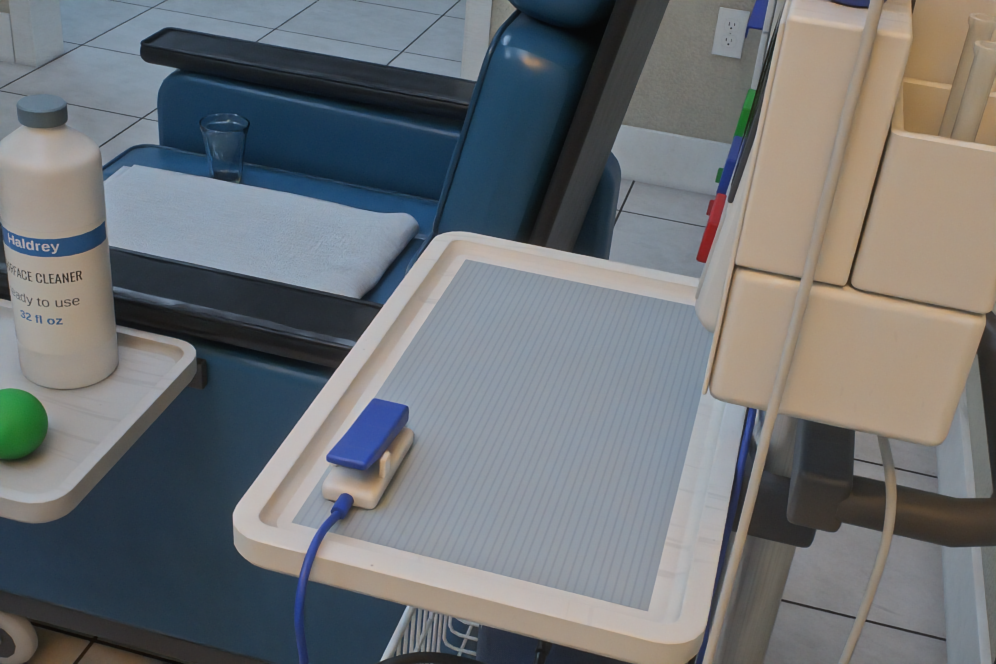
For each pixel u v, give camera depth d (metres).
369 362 0.704
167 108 1.941
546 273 0.823
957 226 0.421
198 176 1.808
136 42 3.802
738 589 0.701
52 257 1.104
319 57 1.911
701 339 0.767
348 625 1.422
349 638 1.432
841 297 0.446
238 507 0.582
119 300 1.261
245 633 1.474
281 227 1.702
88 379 1.183
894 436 0.468
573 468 0.644
